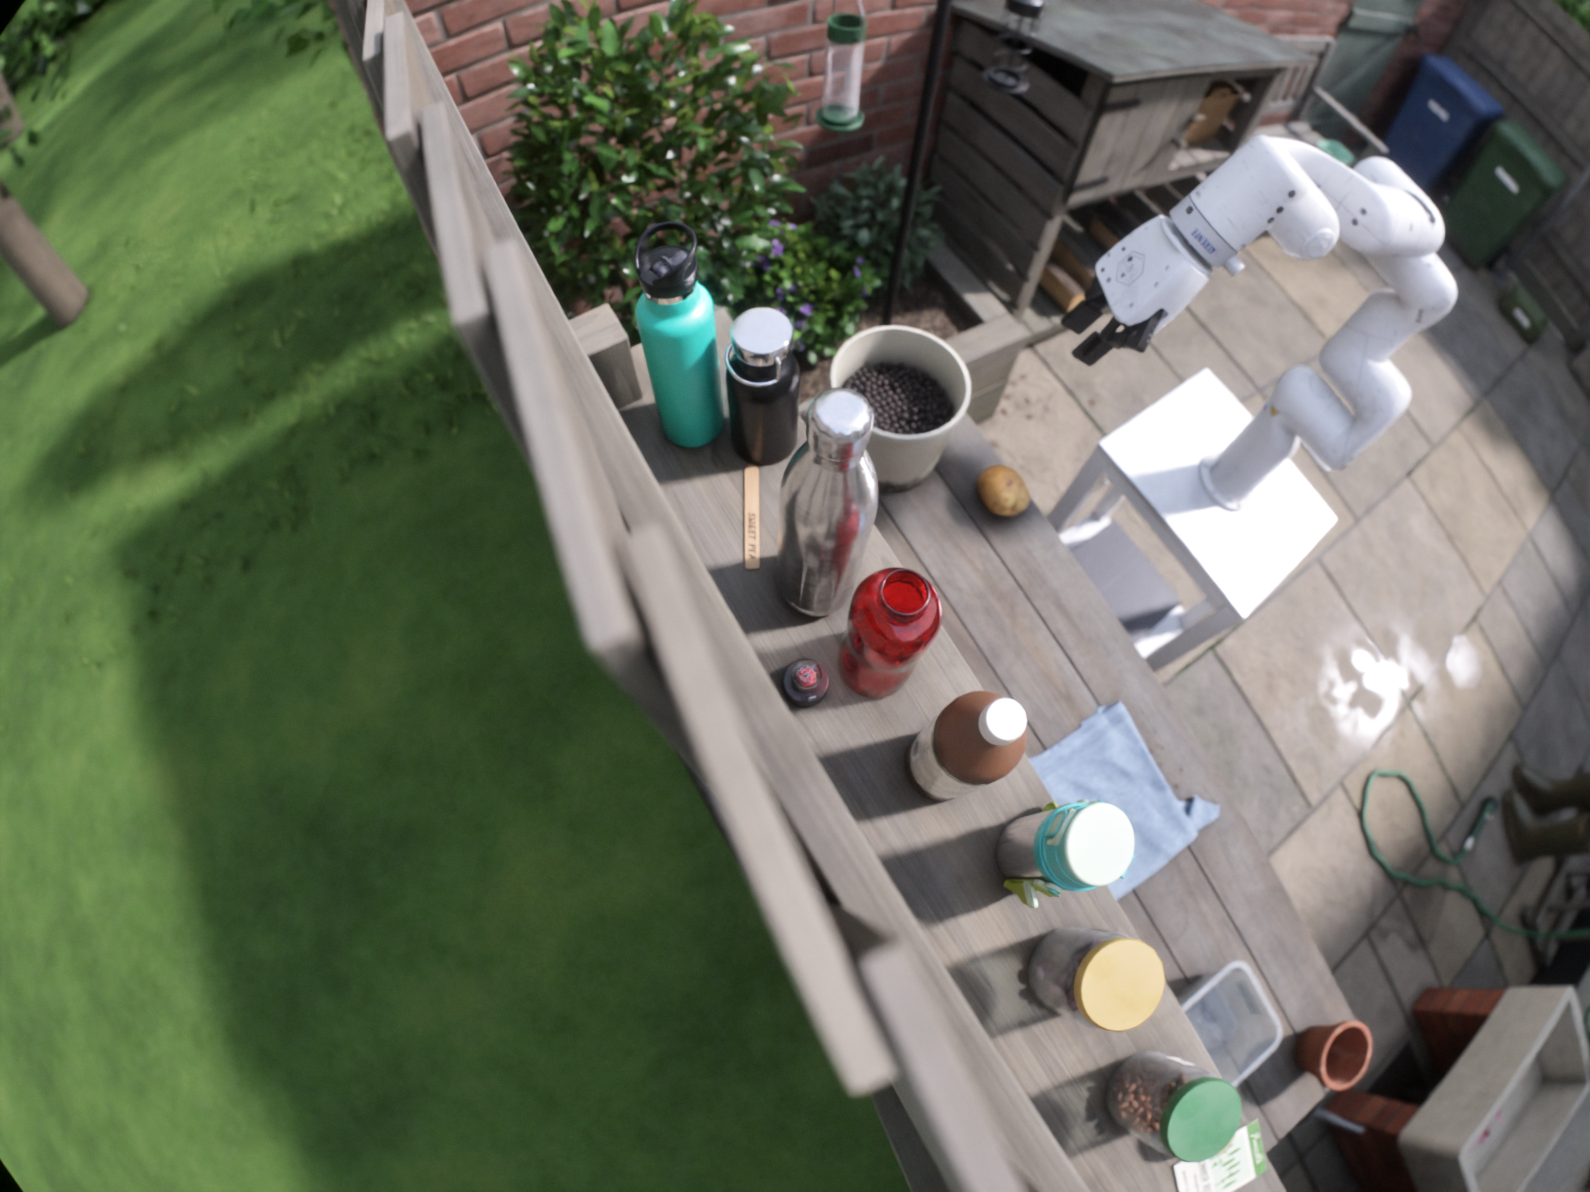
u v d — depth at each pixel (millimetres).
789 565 651
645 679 174
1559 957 1561
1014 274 1931
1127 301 670
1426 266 690
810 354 1783
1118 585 1723
